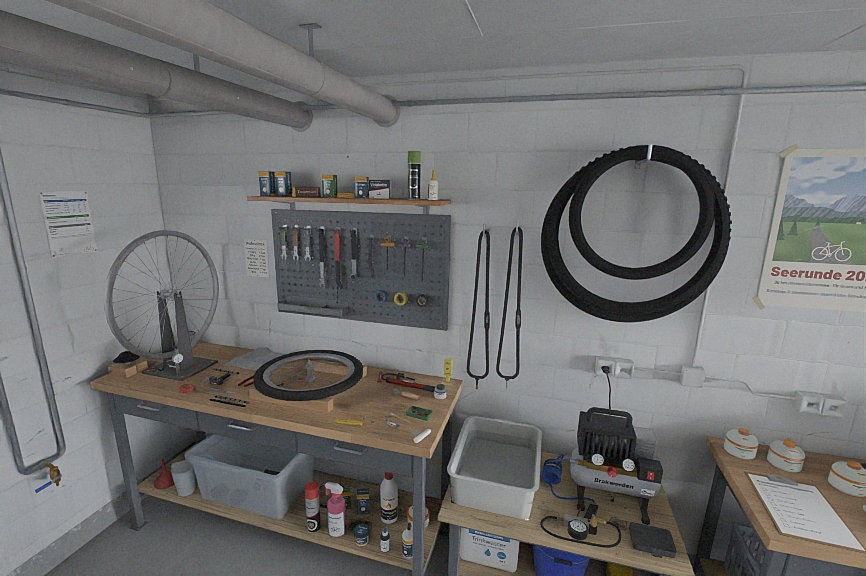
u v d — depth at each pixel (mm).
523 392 2037
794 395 1700
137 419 2379
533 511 1673
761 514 1374
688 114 1585
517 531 1574
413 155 1780
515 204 1847
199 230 2376
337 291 2151
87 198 2016
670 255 1715
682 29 1272
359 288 2140
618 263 1780
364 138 1973
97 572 1984
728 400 1777
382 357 2221
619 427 1650
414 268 2028
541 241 1788
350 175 2036
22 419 1830
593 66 1639
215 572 2000
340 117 1985
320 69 1270
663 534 1560
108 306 1770
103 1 671
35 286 1840
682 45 1415
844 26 1211
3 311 1735
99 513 2202
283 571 2014
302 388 1982
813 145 1497
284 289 2274
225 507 2117
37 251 1837
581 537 1533
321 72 1275
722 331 1723
